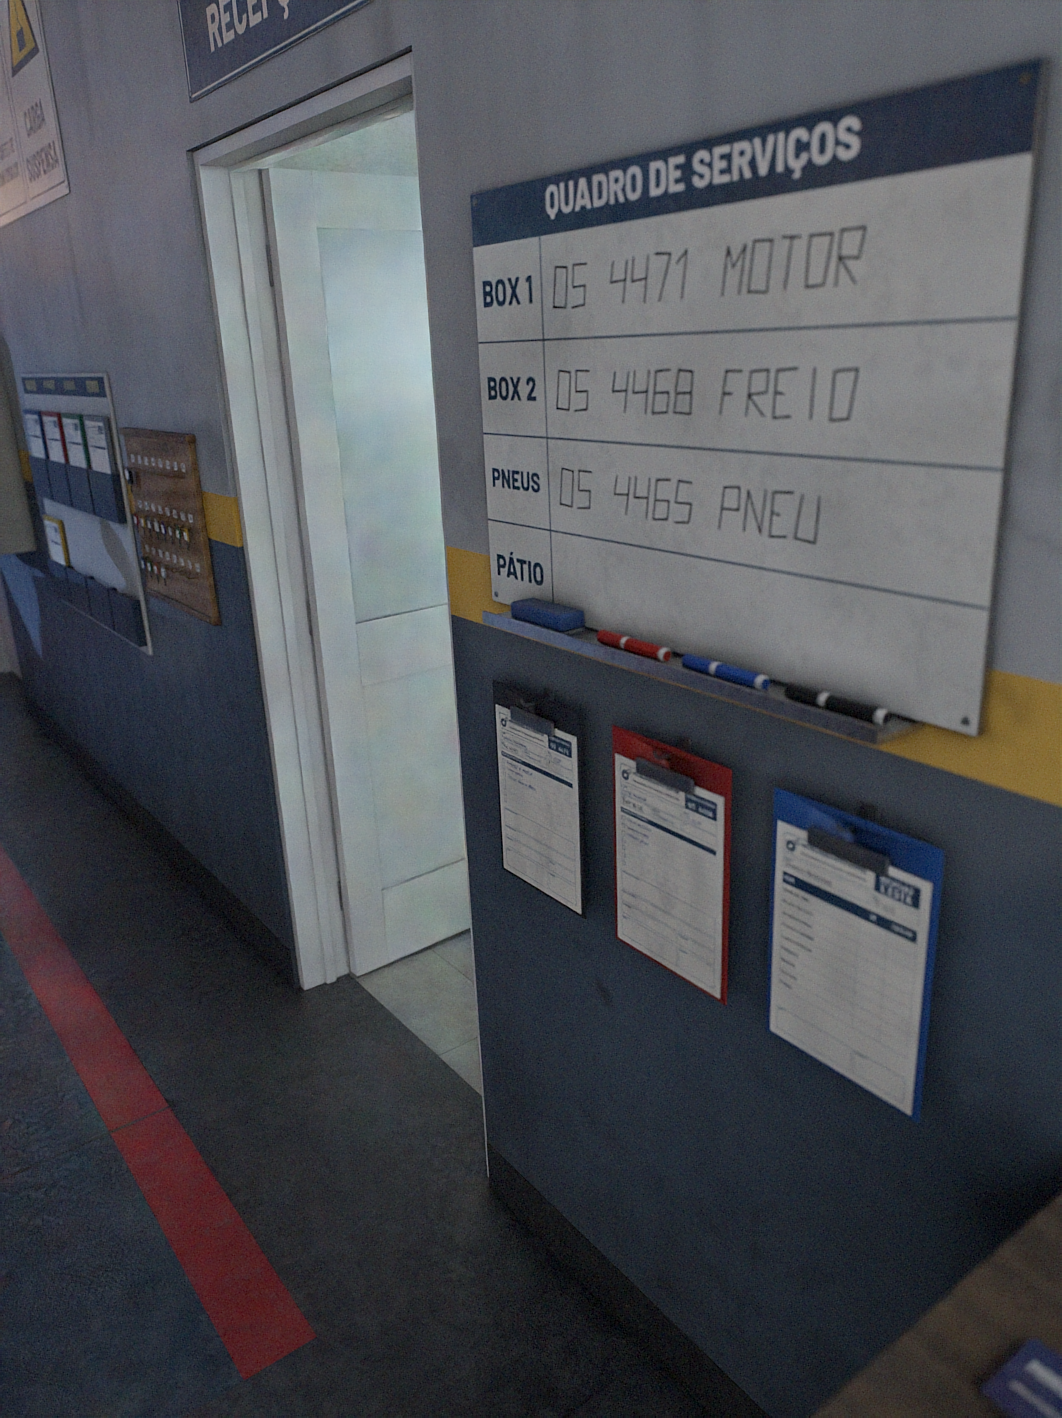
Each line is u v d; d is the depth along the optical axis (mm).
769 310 1163
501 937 1988
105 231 2883
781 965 1347
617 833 1565
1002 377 971
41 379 3729
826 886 1256
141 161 2563
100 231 2916
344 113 1886
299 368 2530
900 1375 858
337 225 2509
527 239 1462
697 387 1272
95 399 3264
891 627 1128
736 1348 1674
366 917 3018
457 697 1921
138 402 2981
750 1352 1647
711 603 1334
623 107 1284
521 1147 2115
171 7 2236
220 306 2432
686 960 1499
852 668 1181
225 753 3056
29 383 3880
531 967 1924
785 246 1128
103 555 3593
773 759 1326
